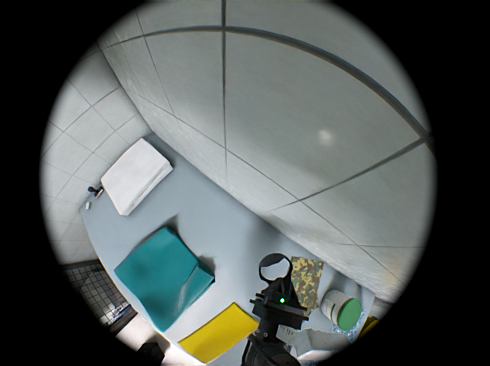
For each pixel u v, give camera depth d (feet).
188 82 0.372
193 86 0.377
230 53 0.211
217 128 0.514
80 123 0.761
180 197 1.415
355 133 0.183
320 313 0.895
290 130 0.295
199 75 0.317
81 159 0.951
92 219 1.108
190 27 0.183
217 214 1.374
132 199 1.162
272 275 1.124
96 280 1.394
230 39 0.180
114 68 0.675
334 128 0.210
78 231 1.175
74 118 0.671
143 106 1.012
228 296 0.998
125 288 0.852
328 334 0.208
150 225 1.230
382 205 0.226
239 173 0.758
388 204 0.209
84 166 1.026
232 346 0.714
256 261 1.185
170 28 0.199
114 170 1.275
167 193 1.418
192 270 1.065
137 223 1.214
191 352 0.623
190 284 0.888
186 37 0.213
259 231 1.329
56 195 0.730
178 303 0.803
